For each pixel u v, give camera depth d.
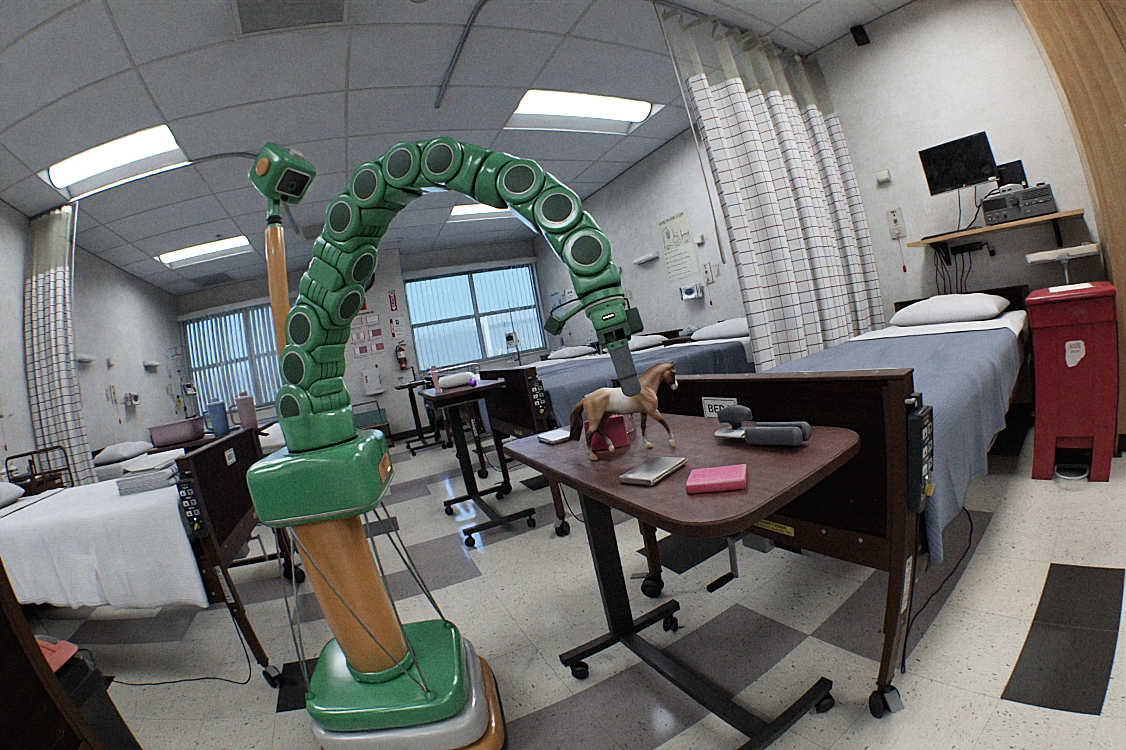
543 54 2.353
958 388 0.820
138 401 3.025
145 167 1.839
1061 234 1.462
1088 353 0.998
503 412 2.571
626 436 0.879
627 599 1.142
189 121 1.676
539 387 2.071
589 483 0.691
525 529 2.253
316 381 0.788
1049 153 1.397
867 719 0.638
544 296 7.383
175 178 2.132
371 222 0.756
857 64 2.307
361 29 1.666
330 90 2.077
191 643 1.054
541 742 0.809
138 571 0.760
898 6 1.855
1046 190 1.311
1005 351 1.110
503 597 1.578
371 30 1.703
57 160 1.074
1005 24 1.315
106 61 0.835
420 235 5.667
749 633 1.107
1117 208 0.884
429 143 0.684
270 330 5.301
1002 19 1.315
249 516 1.352
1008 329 1.283
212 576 0.917
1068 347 1.082
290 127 2.275
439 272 6.543
